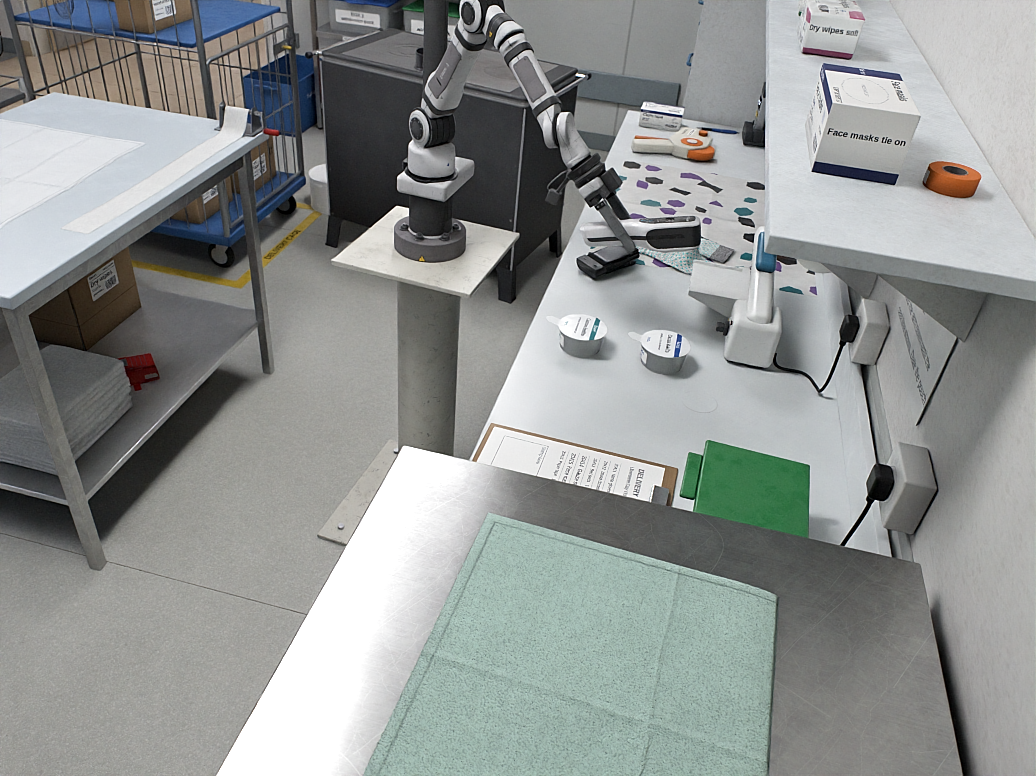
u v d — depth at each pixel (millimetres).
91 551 2157
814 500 1308
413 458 1026
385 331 3245
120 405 2357
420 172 1806
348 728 733
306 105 4859
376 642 807
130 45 6030
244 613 2130
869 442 1308
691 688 781
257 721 731
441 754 709
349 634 812
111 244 1984
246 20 3266
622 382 1527
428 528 934
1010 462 854
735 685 787
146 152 2312
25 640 2017
